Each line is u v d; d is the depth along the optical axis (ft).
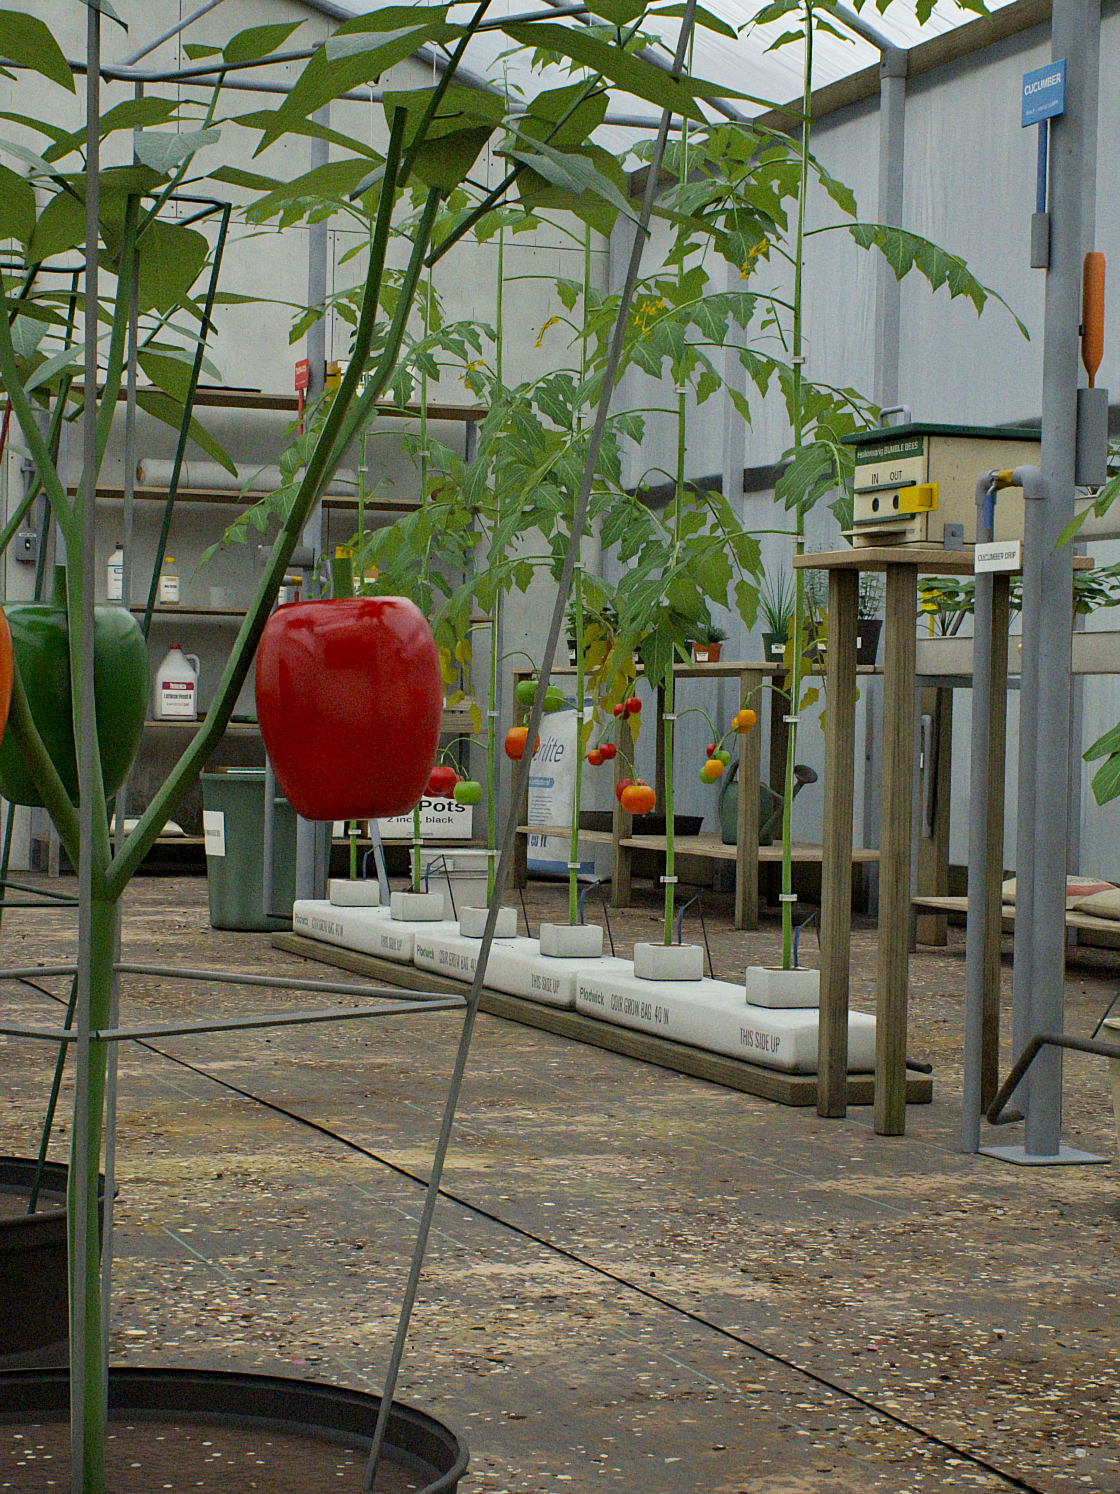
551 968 19.443
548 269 39.030
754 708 29.079
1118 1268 11.217
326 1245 11.319
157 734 37.384
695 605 17.428
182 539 37.451
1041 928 13.990
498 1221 11.977
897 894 14.674
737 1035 16.596
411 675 3.918
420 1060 17.467
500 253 21.561
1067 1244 11.713
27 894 32.221
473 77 38.468
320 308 26.146
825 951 15.321
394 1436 4.360
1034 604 13.704
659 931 28.659
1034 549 13.701
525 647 39.008
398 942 22.575
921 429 14.643
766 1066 16.290
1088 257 14.054
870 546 15.216
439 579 22.316
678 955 18.251
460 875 26.281
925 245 16.636
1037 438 14.868
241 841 27.291
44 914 29.152
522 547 38.972
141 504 37.268
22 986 21.633
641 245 4.130
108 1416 4.545
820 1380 9.209
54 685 4.245
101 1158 13.392
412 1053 17.820
